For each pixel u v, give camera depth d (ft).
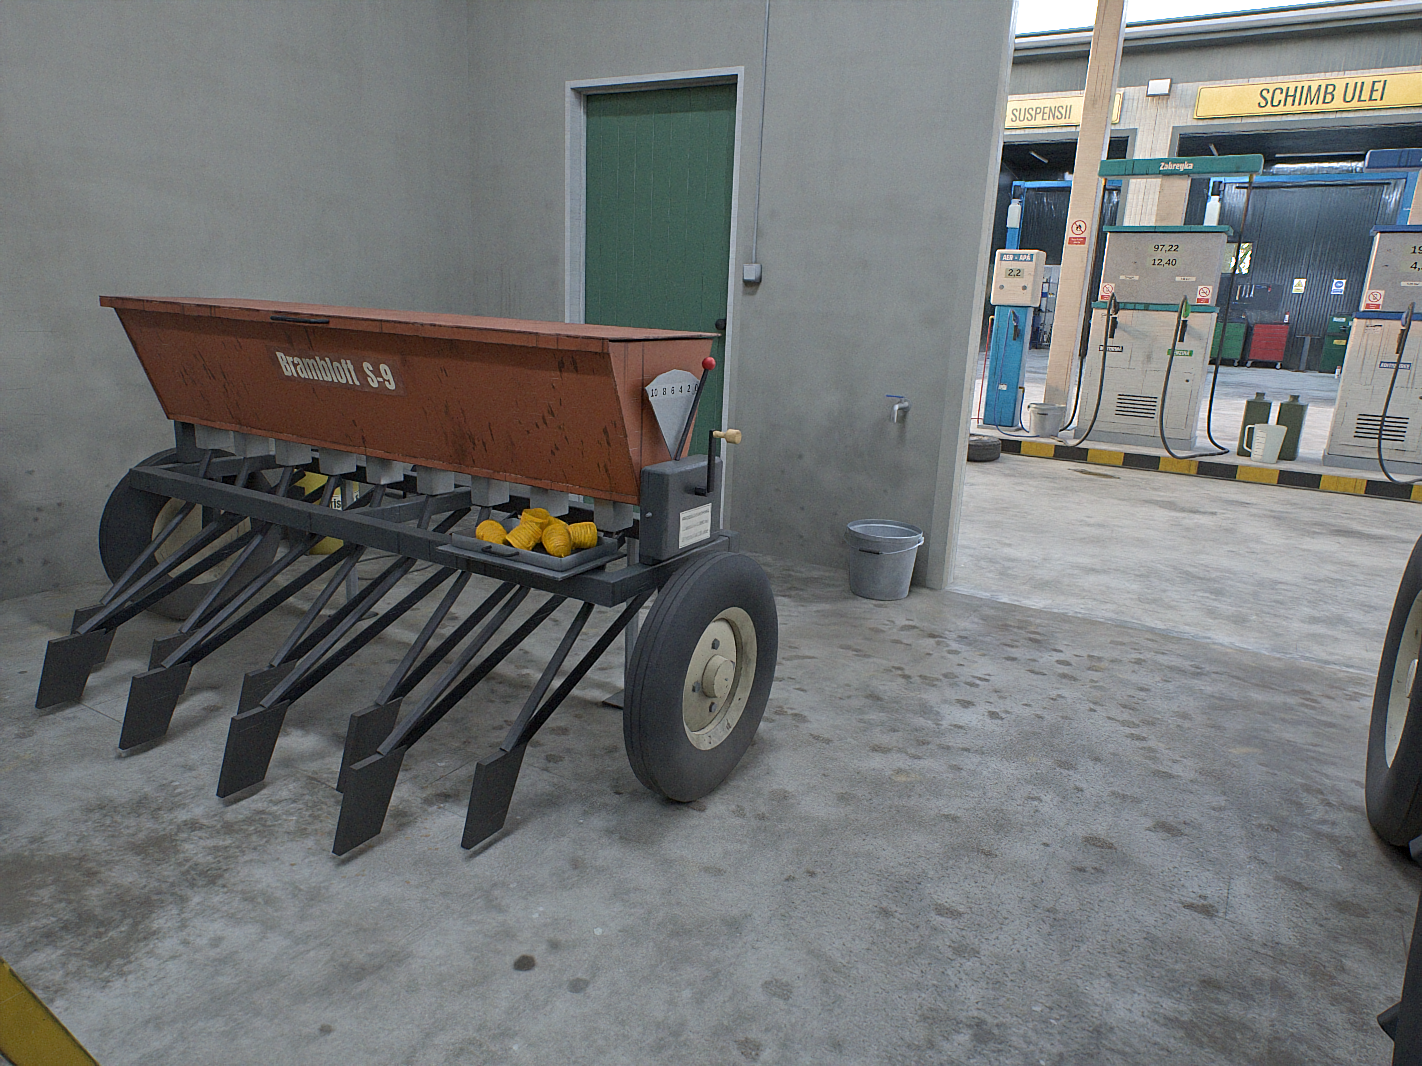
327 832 6.729
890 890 6.350
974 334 12.311
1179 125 41.028
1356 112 37.916
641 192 14.652
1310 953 5.948
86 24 10.802
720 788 7.540
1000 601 12.580
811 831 6.998
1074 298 25.842
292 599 11.447
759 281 13.452
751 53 12.935
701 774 7.150
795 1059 4.926
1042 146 64.297
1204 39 39.124
